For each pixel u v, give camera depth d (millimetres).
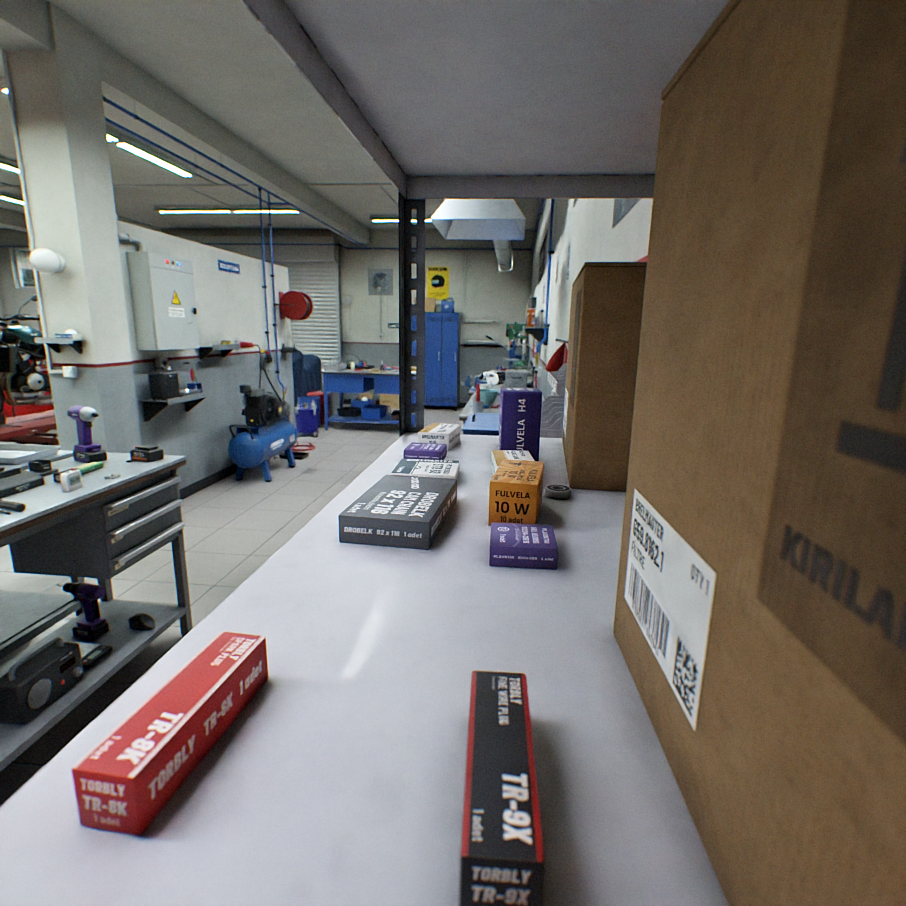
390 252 10248
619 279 552
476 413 3905
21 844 182
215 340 5191
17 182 7298
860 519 113
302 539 448
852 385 116
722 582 175
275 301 6451
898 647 101
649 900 168
